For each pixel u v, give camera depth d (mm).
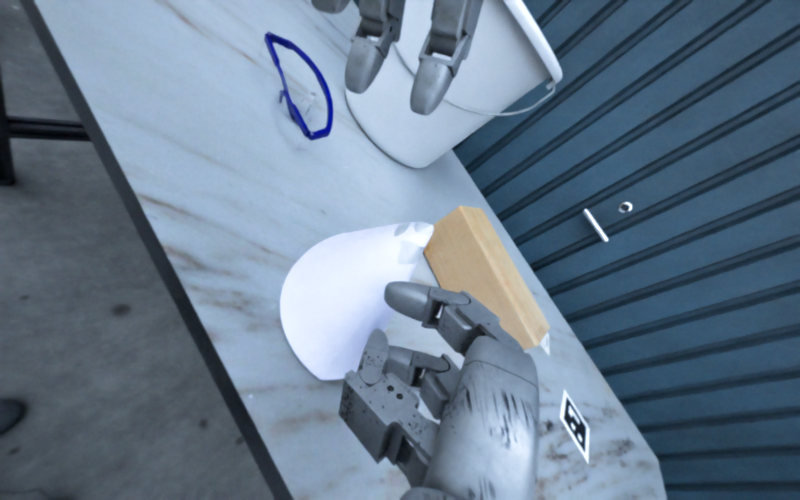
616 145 745
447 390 195
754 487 759
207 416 812
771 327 668
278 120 374
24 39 961
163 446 727
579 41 729
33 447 602
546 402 488
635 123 707
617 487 512
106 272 815
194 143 275
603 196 785
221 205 263
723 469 780
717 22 605
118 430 690
